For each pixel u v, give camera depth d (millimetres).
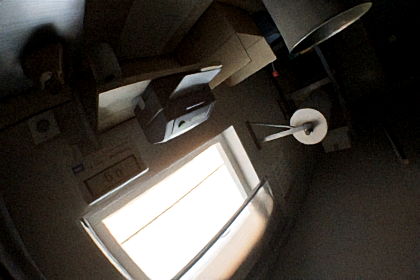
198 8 454
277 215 861
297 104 1356
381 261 422
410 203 524
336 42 2203
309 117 698
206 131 737
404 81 1621
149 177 530
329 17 199
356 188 936
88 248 345
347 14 269
